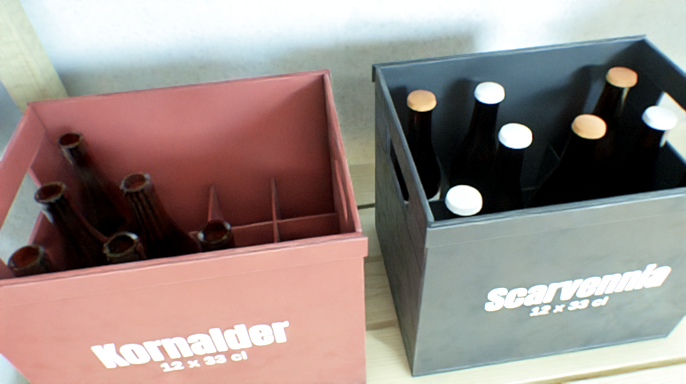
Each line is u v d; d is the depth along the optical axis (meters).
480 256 0.409
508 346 0.533
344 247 0.370
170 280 0.368
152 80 0.716
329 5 0.676
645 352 0.567
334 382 0.534
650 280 0.476
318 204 0.659
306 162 0.604
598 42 0.545
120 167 0.569
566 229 0.399
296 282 0.397
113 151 0.552
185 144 0.560
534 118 0.608
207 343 0.441
